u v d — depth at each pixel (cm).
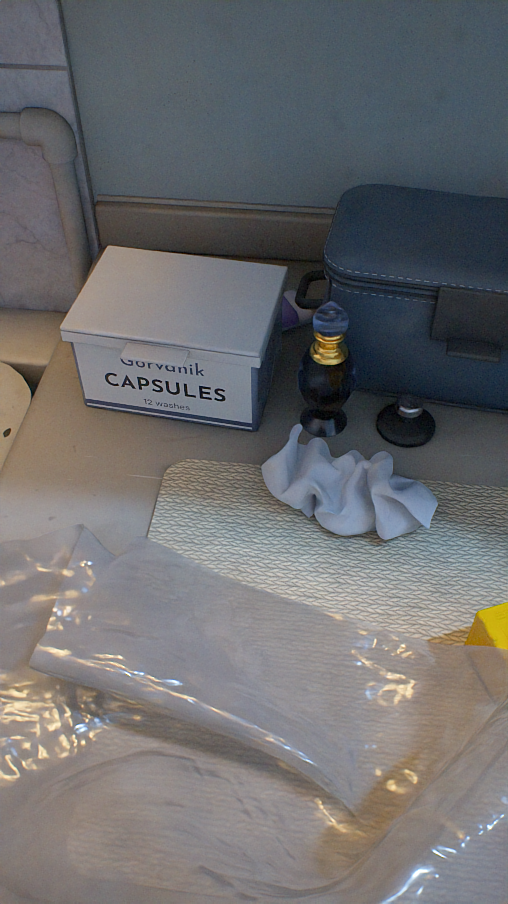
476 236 57.0
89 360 58.6
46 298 82.7
